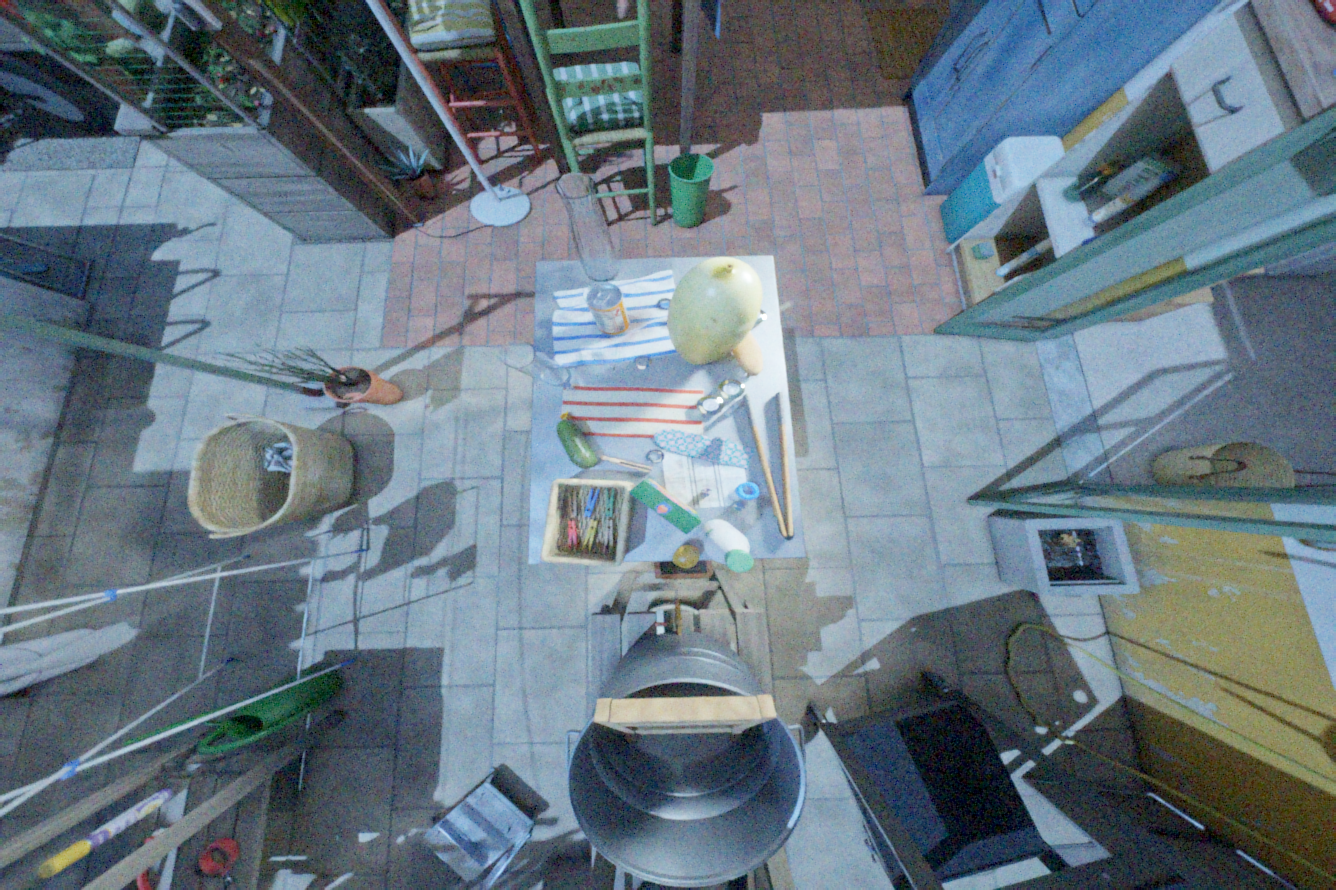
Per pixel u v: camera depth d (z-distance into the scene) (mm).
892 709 1130
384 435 1467
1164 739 1171
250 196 1377
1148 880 625
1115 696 1271
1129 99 1186
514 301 1571
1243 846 1016
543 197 1670
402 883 1183
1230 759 1032
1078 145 1080
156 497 1424
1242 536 992
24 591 1362
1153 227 867
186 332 1556
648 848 623
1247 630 991
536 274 684
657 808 695
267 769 1031
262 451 1358
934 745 1079
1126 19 1019
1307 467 1414
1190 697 1107
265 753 1093
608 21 1865
